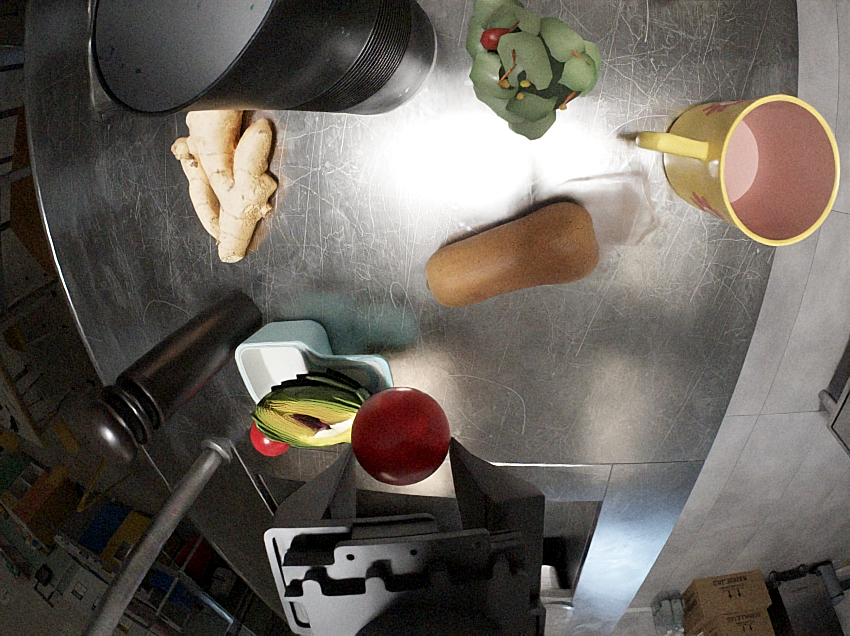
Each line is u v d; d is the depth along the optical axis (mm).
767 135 209
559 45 212
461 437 414
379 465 171
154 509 2493
